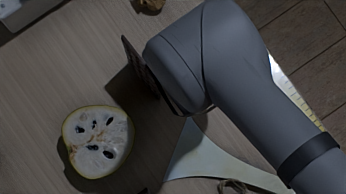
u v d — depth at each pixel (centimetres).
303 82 176.1
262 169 83.6
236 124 40.0
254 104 38.4
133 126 78.5
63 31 83.2
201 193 83.0
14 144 82.2
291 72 176.0
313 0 177.4
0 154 82.0
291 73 176.2
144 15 83.8
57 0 80.9
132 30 83.6
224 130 83.6
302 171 36.2
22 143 82.2
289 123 37.3
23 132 82.3
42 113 82.5
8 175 81.9
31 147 82.3
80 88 82.9
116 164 78.2
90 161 78.1
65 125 78.1
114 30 83.5
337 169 35.5
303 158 35.9
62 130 78.1
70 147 78.1
